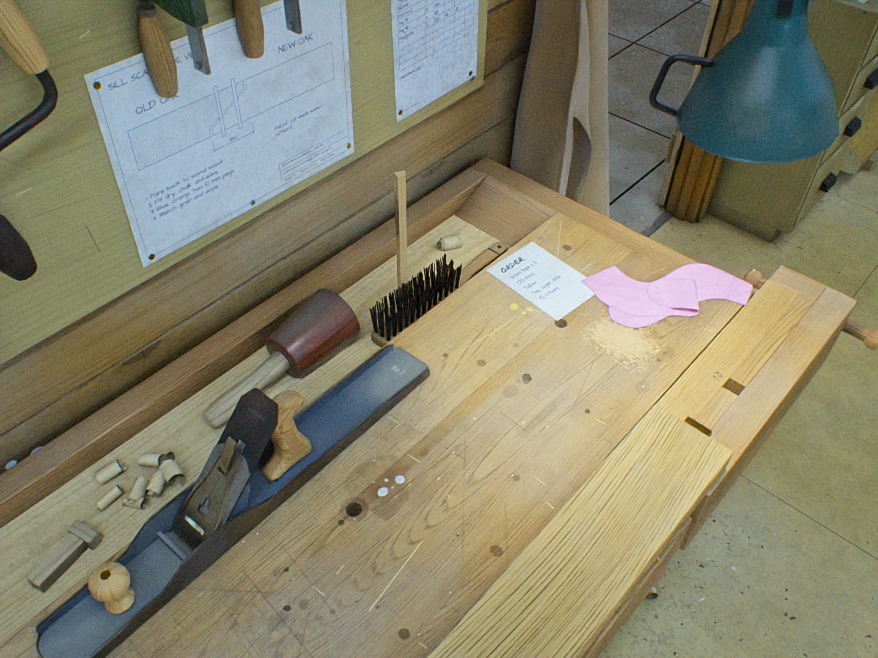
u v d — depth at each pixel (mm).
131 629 829
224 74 930
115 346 1036
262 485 957
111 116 846
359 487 963
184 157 945
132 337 1051
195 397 1106
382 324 1148
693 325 1163
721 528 1922
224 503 879
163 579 871
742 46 751
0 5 653
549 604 827
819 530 1921
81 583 873
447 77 1258
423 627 843
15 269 773
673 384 1094
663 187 2749
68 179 845
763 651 1714
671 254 1275
